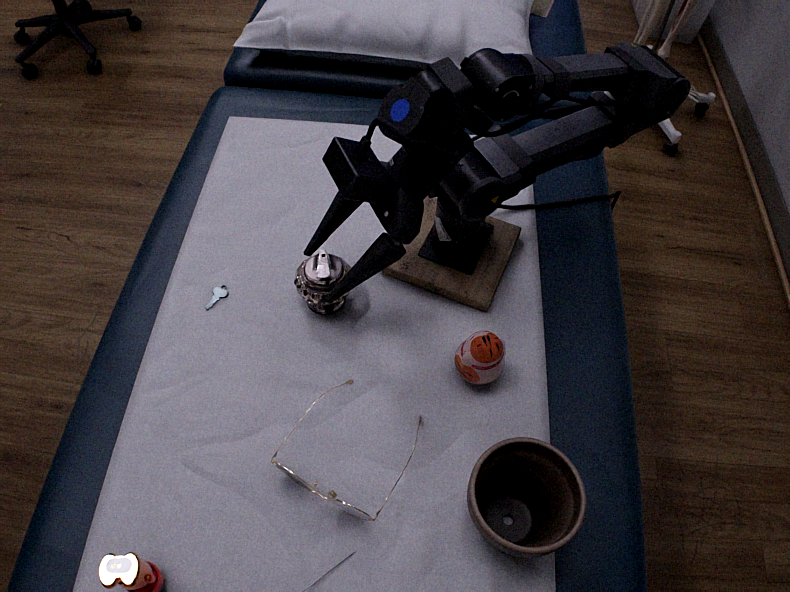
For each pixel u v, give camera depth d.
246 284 0.808
